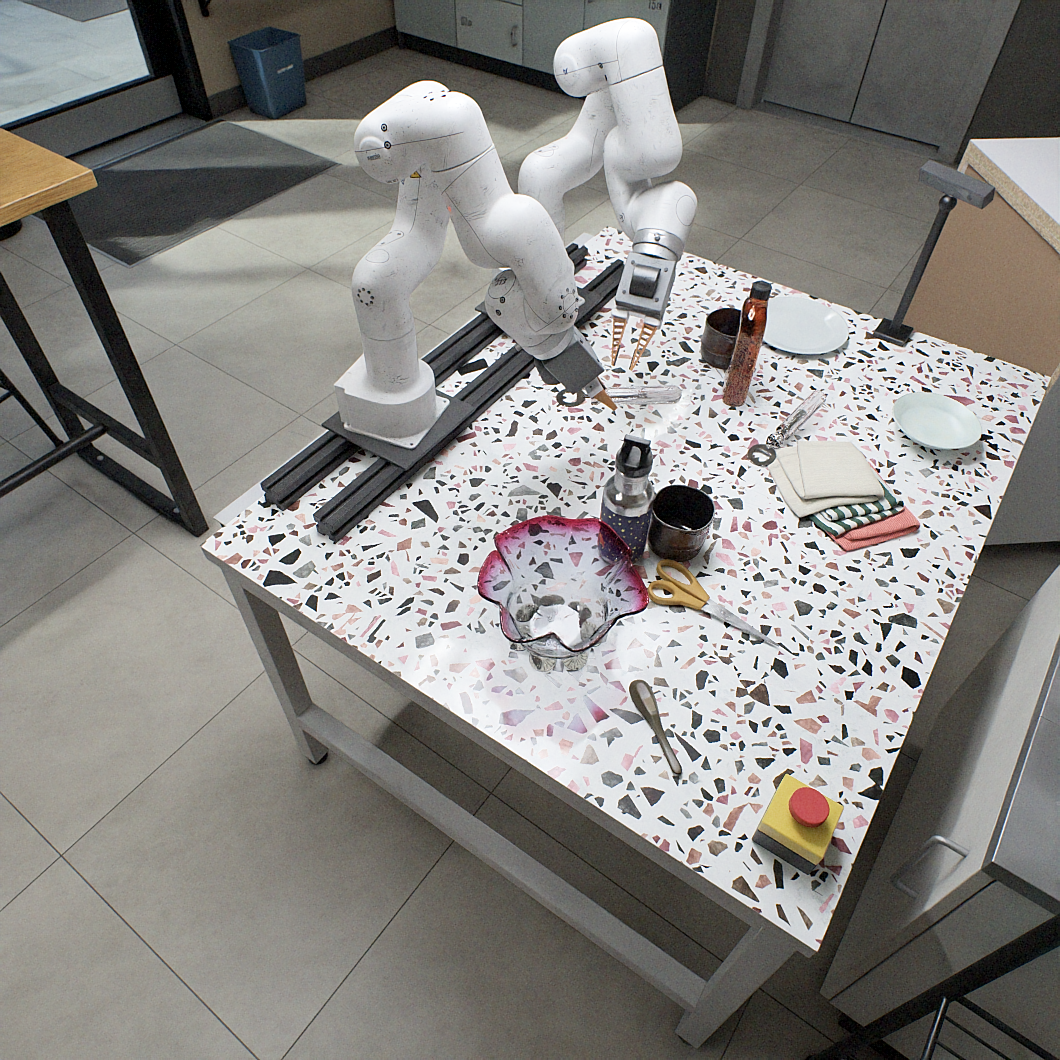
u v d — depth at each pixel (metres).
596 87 1.160
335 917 1.489
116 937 1.461
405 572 1.139
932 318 2.024
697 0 3.676
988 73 3.368
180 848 1.569
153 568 2.032
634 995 1.410
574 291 0.988
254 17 3.812
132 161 3.552
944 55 3.535
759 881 0.864
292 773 1.674
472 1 4.072
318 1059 1.341
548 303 0.967
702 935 1.477
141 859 1.554
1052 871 0.840
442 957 1.447
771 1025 1.383
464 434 1.336
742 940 1.020
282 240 3.122
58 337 2.680
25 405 2.195
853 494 1.204
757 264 3.050
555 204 1.339
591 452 1.311
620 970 1.436
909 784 1.560
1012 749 1.001
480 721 0.986
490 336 1.495
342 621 1.082
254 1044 1.354
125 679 1.818
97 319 1.600
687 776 0.942
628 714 0.995
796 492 1.236
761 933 0.896
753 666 1.043
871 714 0.999
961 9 3.401
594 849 1.578
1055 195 1.645
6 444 2.330
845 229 3.239
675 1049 1.357
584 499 1.240
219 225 3.193
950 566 1.160
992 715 1.202
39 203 1.379
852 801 0.924
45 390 2.110
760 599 1.116
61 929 1.469
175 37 3.607
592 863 1.560
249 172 3.496
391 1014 1.386
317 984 1.415
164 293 2.864
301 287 2.902
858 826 0.905
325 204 3.320
